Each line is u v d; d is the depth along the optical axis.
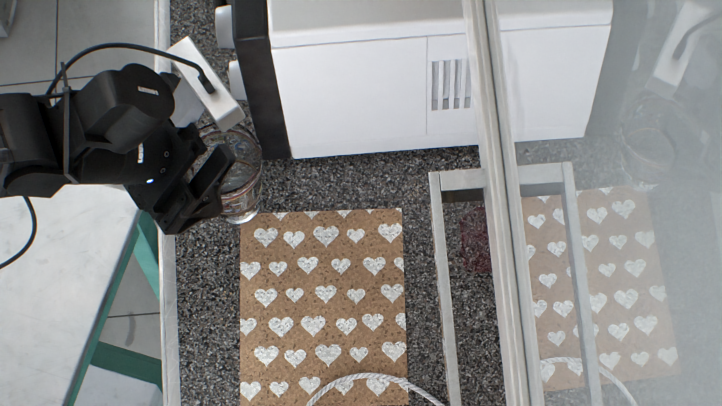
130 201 1.483
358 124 1.403
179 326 1.429
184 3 1.541
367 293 1.434
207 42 1.526
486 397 1.404
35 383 1.424
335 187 1.473
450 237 1.455
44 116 1.203
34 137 1.157
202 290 1.440
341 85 1.323
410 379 1.410
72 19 2.556
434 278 1.442
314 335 1.422
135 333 2.373
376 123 1.404
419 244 1.453
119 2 2.566
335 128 1.407
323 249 1.449
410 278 1.442
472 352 1.418
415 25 1.229
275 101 1.342
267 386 1.406
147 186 1.307
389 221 1.458
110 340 2.370
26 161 1.145
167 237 1.458
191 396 1.407
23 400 1.419
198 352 1.421
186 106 1.261
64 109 1.175
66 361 1.431
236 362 1.417
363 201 1.468
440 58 1.288
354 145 1.448
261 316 1.428
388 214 1.460
